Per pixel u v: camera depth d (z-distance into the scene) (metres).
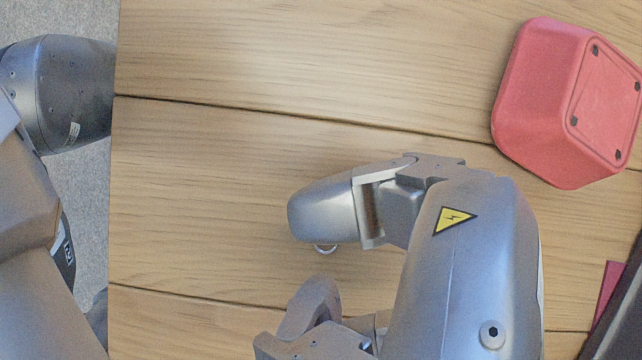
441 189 0.144
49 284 0.071
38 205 0.068
